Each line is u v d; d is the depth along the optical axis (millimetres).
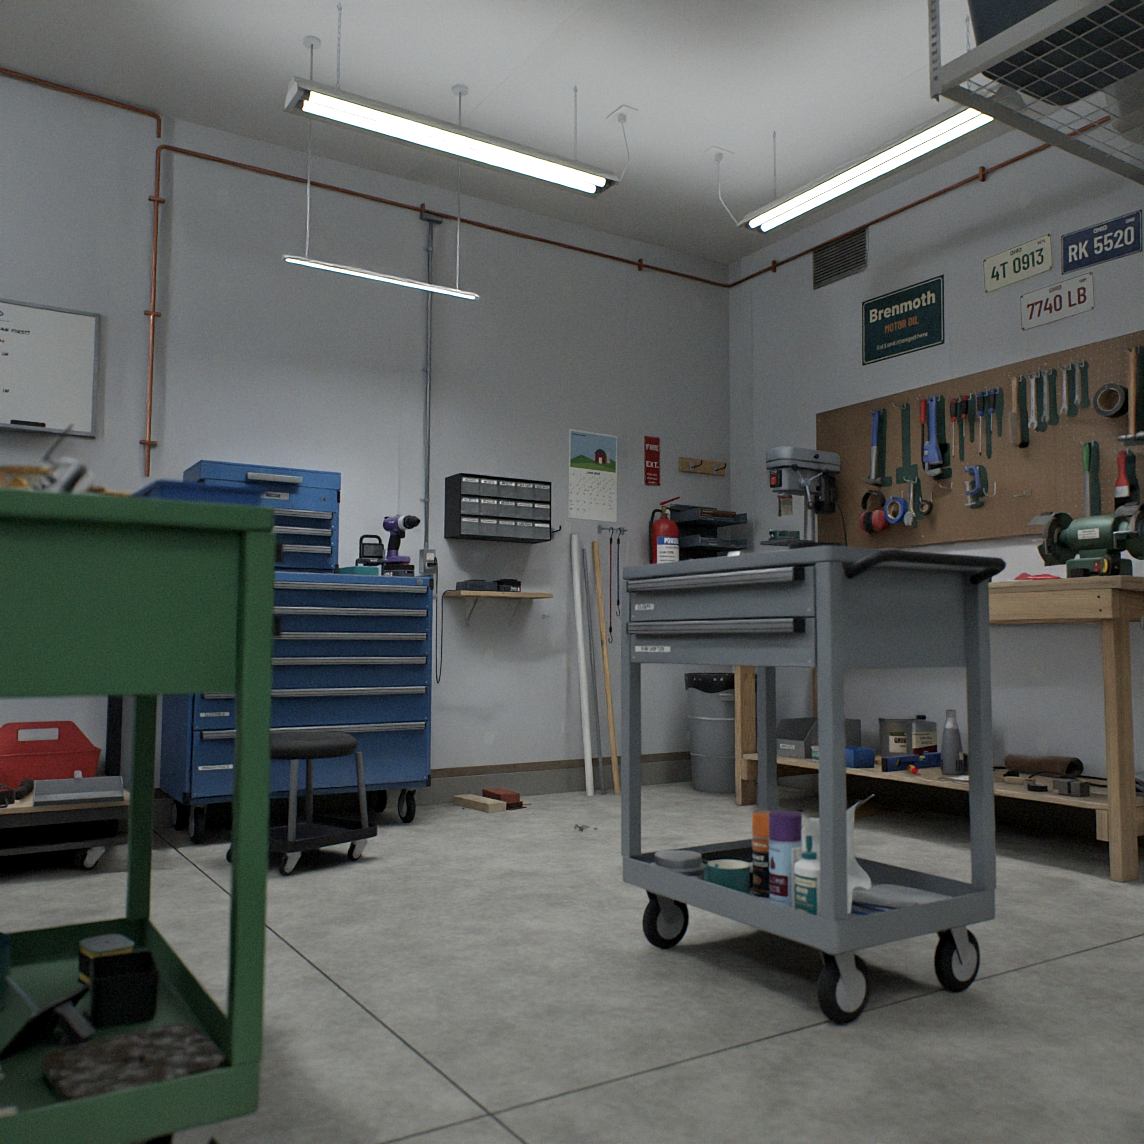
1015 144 4060
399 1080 1621
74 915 2592
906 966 2203
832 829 1809
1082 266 3796
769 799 2560
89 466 3757
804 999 1996
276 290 4175
